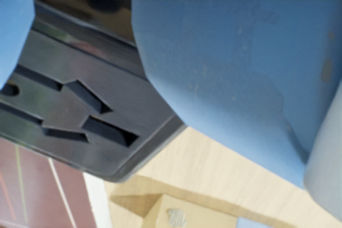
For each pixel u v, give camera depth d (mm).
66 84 76
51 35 67
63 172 186
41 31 67
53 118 84
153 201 225
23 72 76
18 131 91
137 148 86
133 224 254
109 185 222
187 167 193
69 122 84
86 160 94
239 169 186
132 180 212
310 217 206
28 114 87
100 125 86
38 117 85
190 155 185
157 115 77
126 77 71
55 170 186
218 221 216
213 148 178
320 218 205
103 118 81
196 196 212
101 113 80
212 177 195
